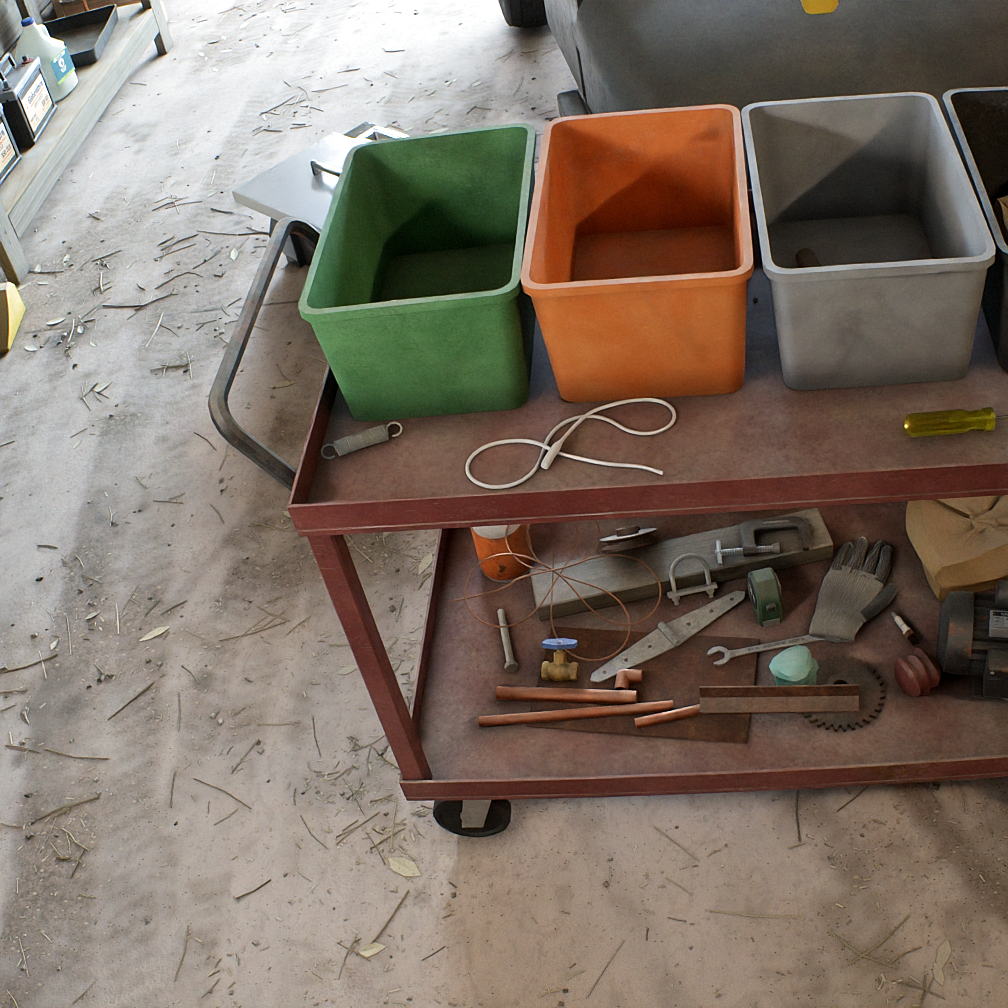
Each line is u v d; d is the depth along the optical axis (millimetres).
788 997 1792
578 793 1877
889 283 1421
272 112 4142
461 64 4164
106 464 2941
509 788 1881
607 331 1512
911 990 1762
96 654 2509
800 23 2361
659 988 1838
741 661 1998
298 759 2250
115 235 3726
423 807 2139
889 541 2127
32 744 2364
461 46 4271
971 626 1816
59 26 4551
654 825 2044
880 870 1913
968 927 1816
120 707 2400
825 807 2012
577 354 1544
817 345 1498
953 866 1893
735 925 1892
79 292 3525
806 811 2013
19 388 3234
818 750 1861
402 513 1488
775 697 1915
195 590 2595
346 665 2389
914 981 1772
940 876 1886
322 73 4301
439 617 2171
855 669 1945
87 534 2774
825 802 2019
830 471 1396
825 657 1971
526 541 2173
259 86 4317
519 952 1918
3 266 3578
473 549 2272
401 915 1996
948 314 1447
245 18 4829
